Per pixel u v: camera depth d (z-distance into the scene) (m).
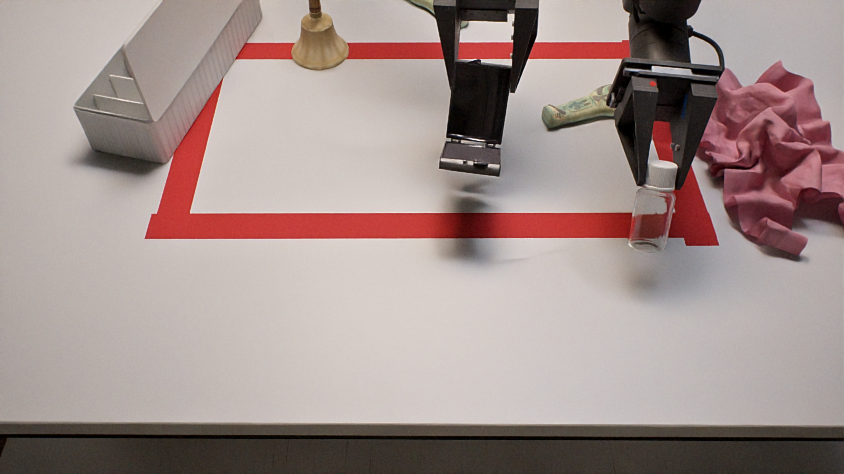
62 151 0.949
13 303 0.805
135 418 0.723
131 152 0.932
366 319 0.795
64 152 0.948
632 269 0.839
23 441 1.208
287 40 1.095
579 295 0.816
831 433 0.734
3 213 0.884
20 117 0.988
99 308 0.801
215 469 1.181
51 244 0.855
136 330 0.785
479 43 1.093
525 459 1.195
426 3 1.134
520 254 0.851
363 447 1.205
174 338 0.779
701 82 0.754
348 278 0.828
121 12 1.136
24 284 0.820
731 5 1.158
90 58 1.066
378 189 0.912
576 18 1.134
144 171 0.928
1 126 0.977
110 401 0.734
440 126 0.983
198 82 0.971
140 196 0.902
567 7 1.151
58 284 0.821
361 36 1.102
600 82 1.041
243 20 1.066
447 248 0.856
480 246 0.858
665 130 0.980
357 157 0.946
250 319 0.794
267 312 0.800
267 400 0.736
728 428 0.726
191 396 0.738
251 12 1.086
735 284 0.827
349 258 0.846
